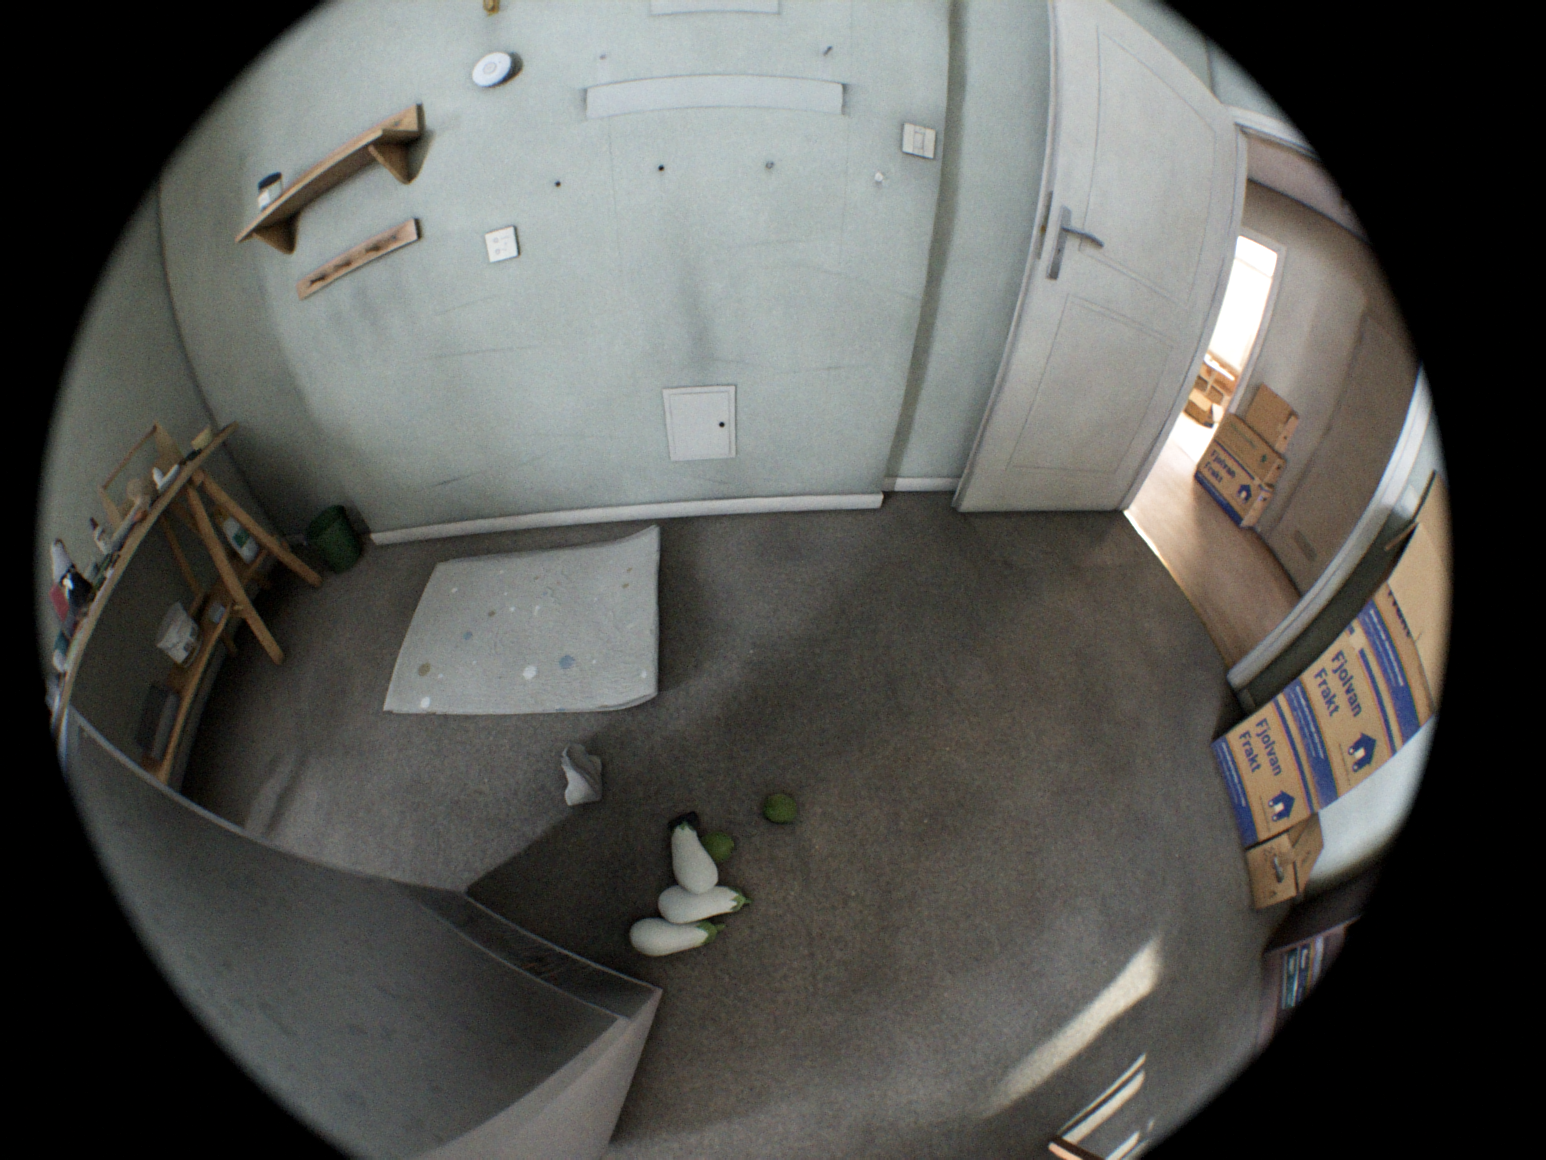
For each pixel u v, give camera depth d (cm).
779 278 86.8
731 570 123.7
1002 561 126.6
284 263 48.9
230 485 93.4
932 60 40.0
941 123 53.8
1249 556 132.2
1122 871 56.9
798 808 78.4
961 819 74.0
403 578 120.9
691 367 103.2
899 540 132.8
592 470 124.2
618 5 28.5
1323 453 76.5
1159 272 67.4
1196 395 277.6
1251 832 43.8
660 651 104.8
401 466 111.2
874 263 83.9
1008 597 116.0
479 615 109.9
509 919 58.3
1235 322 238.2
